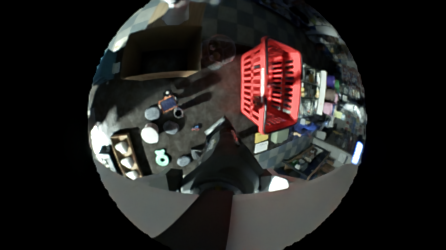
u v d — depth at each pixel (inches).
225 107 25.53
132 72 11.65
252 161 3.11
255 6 52.22
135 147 18.63
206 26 46.43
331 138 127.39
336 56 94.15
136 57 12.32
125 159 16.42
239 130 28.93
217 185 2.39
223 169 2.66
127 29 25.83
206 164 2.99
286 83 30.60
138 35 8.19
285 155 108.66
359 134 98.57
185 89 20.78
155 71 17.30
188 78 20.45
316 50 96.49
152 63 16.58
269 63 27.45
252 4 50.87
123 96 15.39
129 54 9.10
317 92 38.35
